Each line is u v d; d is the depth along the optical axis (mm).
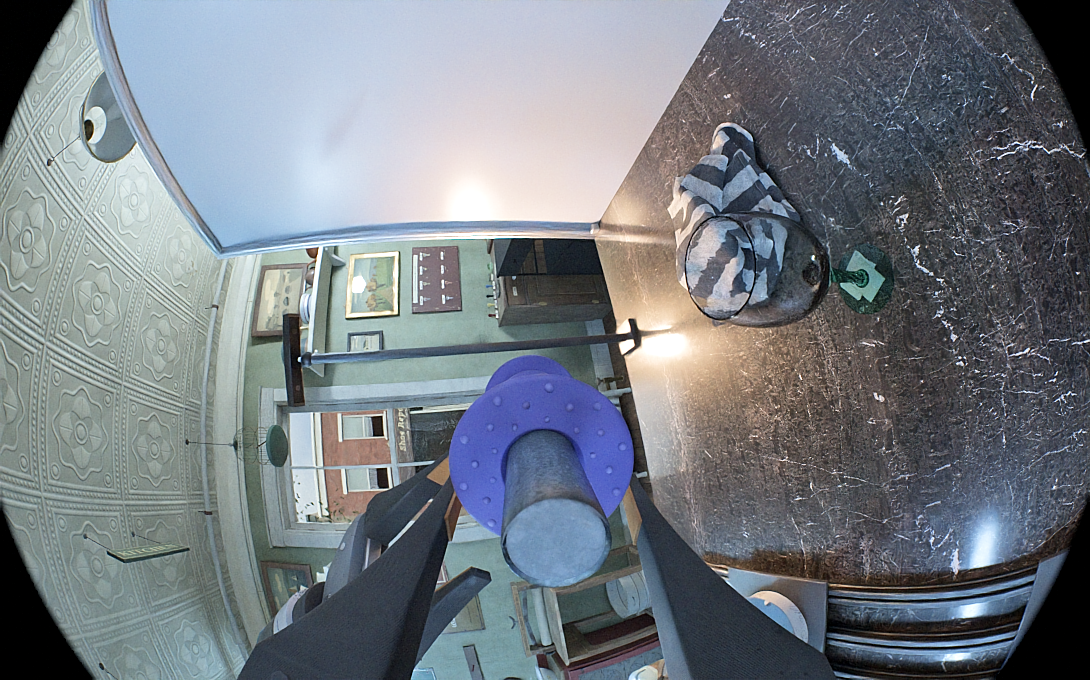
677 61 427
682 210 487
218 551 1323
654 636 1673
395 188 606
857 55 182
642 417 690
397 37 335
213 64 241
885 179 205
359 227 682
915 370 195
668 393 602
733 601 58
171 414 1244
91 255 598
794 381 345
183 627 634
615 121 545
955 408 147
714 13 336
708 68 402
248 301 2162
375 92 407
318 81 355
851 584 212
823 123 257
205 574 1083
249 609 1310
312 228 641
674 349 581
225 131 352
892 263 215
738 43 332
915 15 88
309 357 542
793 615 250
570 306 2498
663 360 614
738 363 437
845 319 275
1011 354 90
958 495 124
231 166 418
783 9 240
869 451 238
